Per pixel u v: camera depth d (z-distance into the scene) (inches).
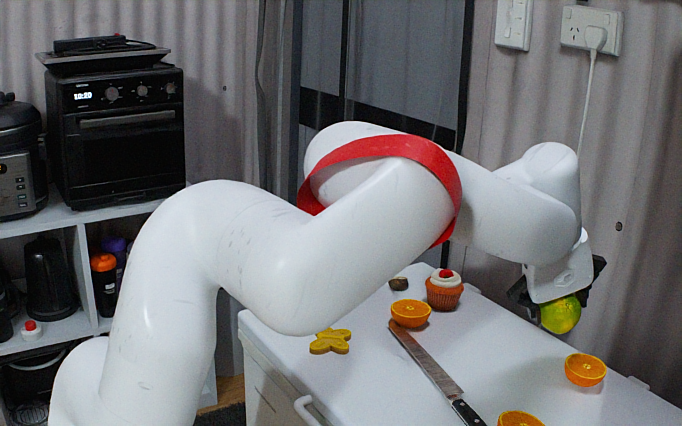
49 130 65.88
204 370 17.34
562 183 25.99
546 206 22.65
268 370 38.66
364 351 37.42
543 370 35.65
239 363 86.75
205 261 17.60
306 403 33.64
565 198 26.62
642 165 35.29
